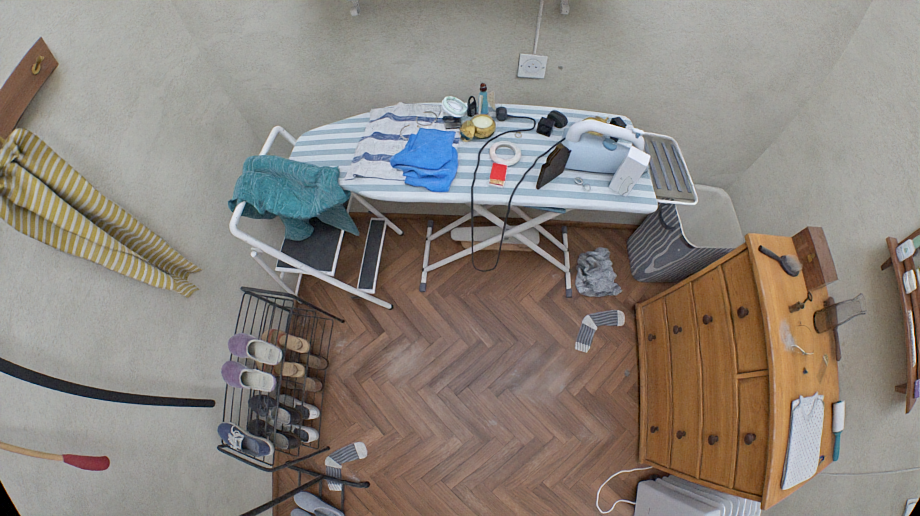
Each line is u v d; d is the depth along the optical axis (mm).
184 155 743
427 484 1150
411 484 1149
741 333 687
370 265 1395
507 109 910
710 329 848
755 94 711
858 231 448
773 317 568
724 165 1085
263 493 982
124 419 417
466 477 1165
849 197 486
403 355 1428
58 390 195
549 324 1477
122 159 490
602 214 1596
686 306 1014
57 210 244
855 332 417
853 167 451
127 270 471
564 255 1615
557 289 1554
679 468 803
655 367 1174
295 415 983
